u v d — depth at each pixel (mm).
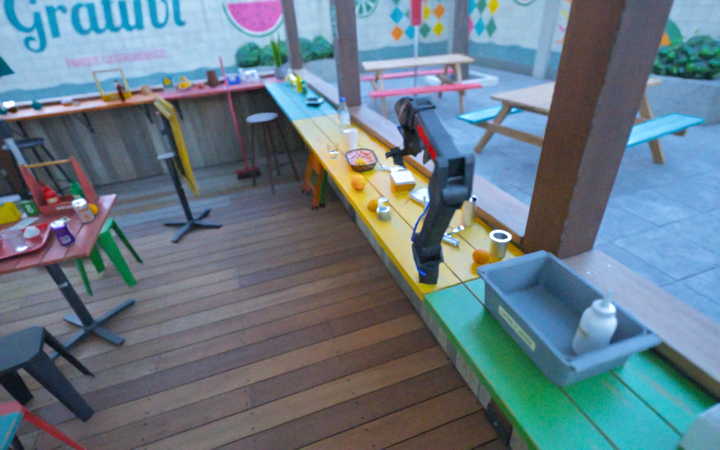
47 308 2592
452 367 1956
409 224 1384
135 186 4343
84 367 1999
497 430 1639
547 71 7567
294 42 4334
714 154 3996
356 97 2739
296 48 4372
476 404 1774
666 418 716
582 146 896
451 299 1032
